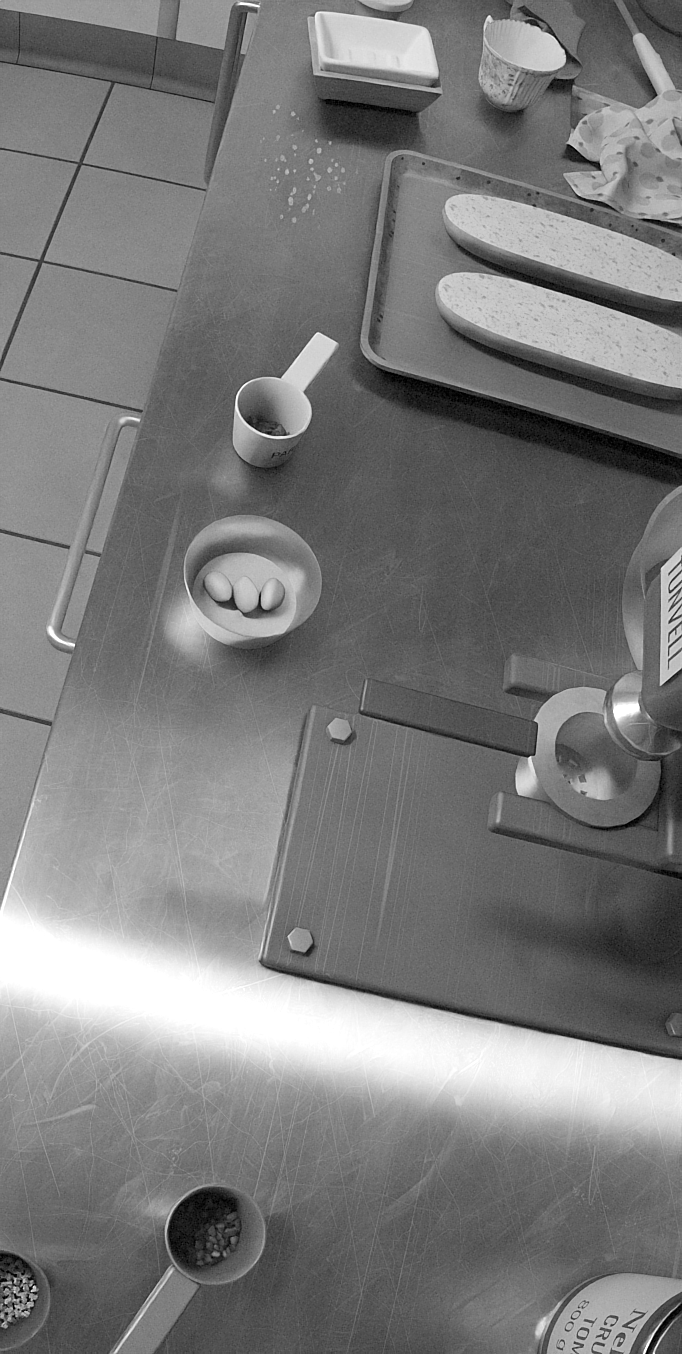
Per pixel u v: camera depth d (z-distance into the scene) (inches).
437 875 25.83
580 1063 24.42
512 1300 22.12
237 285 33.95
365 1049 24.53
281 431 31.24
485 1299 22.14
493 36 37.59
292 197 35.83
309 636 28.89
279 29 40.11
